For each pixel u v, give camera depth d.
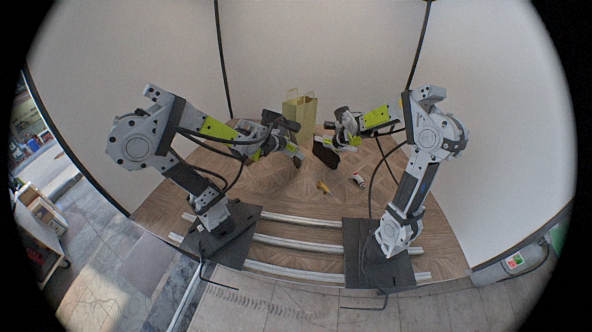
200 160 0.735
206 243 0.368
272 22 0.726
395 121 0.295
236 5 0.669
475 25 0.266
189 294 0.681
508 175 0.224
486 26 0.223
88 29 0.164
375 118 0.312
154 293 0.620
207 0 0.592
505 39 0.172
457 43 0.381
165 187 0.565
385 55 0.735
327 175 0.674
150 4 0.321
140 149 0.156
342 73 0.863
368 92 0.905
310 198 0.567
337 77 0.886
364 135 0.388
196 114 0.219
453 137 0.153
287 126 0.488
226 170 0.681
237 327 0.577
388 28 0.633
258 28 0.756
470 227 0.330
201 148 0.828
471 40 0.308
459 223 0.382
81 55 0.177
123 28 0.271
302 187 0.612
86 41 0.175
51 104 0.132
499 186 0.251
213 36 0.754
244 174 0.664
